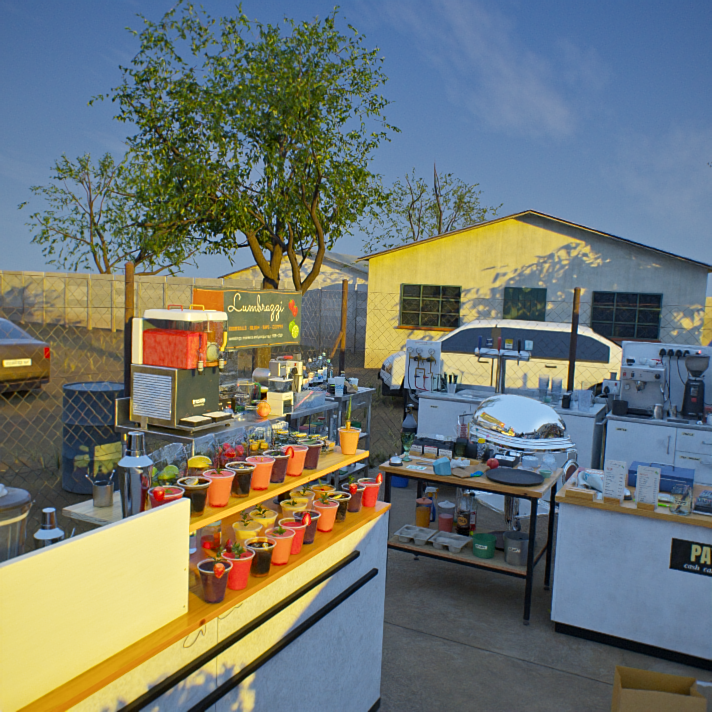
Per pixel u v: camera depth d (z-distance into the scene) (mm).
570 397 5797
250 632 1933
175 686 1695
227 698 1895
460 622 3787
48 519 2238
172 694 1687
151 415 4338
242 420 4771
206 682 1805
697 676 3340
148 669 1603
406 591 4151
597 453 5838
